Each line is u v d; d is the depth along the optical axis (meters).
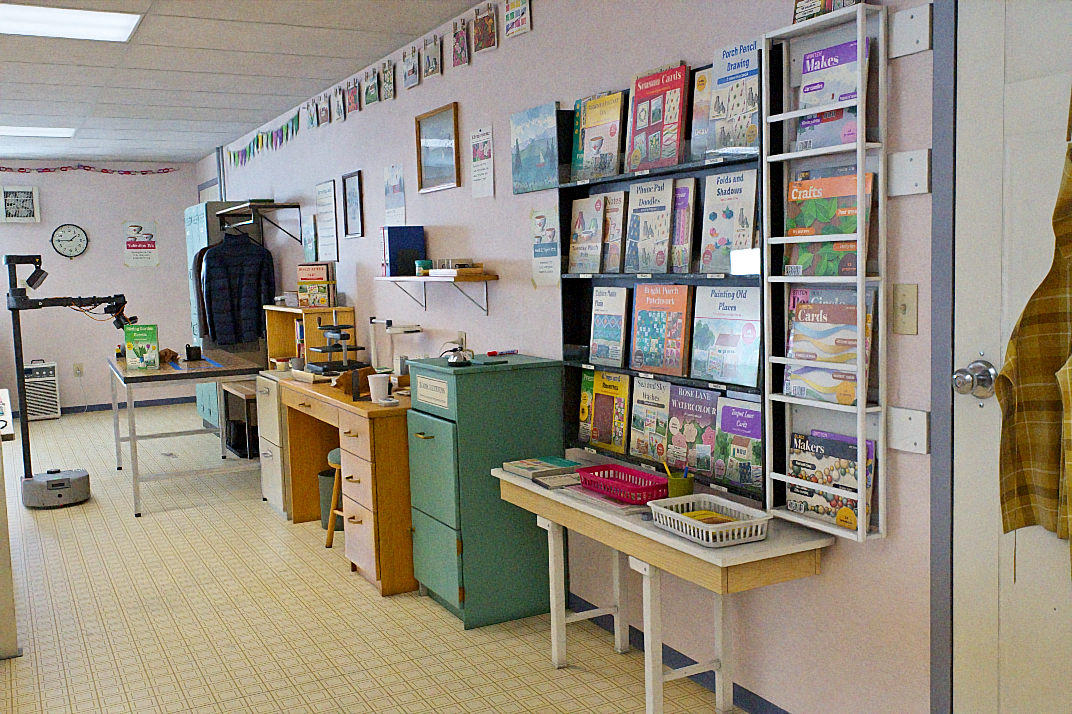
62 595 4.213
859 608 2.525
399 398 4.297
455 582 3.650
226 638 3.658
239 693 3.183
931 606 2.310
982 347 2.146
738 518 2.770
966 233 2.161
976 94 2.116
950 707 2.286
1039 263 2.018
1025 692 2.119
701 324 2.926
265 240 7.718
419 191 4.846
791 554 2.546
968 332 2.174
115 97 6.167
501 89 4.050
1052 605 2.048
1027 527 2.085
